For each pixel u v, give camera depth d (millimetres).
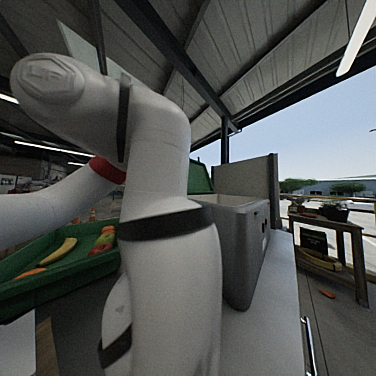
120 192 10418
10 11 1428
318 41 1603
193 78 1863
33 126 4354
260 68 1985
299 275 1150
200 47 1721
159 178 78
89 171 174
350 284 915
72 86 67
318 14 1364
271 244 486
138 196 75
